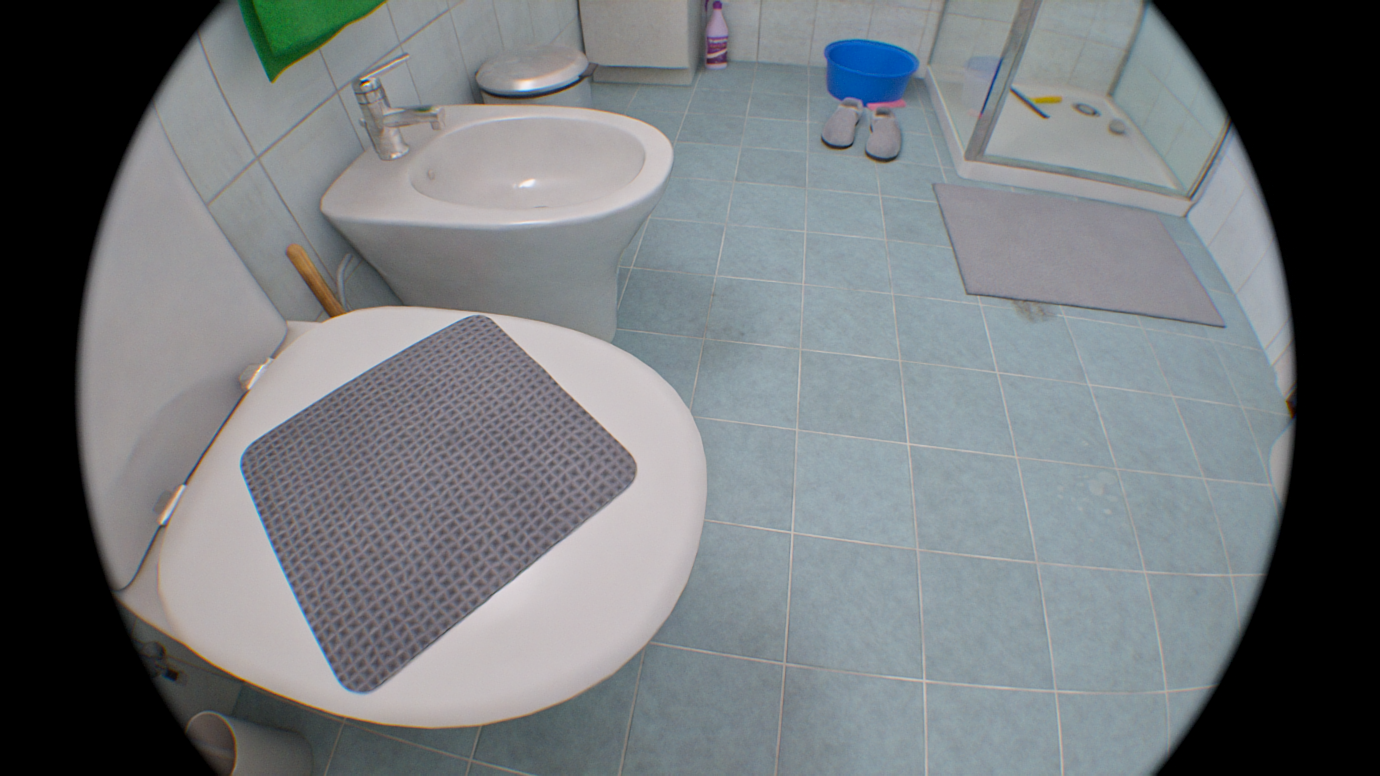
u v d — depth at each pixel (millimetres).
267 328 527
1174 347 1074
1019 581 783
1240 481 866
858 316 1130
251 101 607
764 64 1956
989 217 1342
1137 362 1048
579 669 325
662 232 1314
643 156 814
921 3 1692
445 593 346
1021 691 686
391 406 438
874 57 1823
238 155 607
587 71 1091
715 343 1088
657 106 1736
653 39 1674
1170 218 1383
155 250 383
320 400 443
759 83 1845
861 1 1728
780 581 795
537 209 705
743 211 1363
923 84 1867
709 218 1347
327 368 470
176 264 408
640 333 1107
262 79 614
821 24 1816
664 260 1248
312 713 673
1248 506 832
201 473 405
